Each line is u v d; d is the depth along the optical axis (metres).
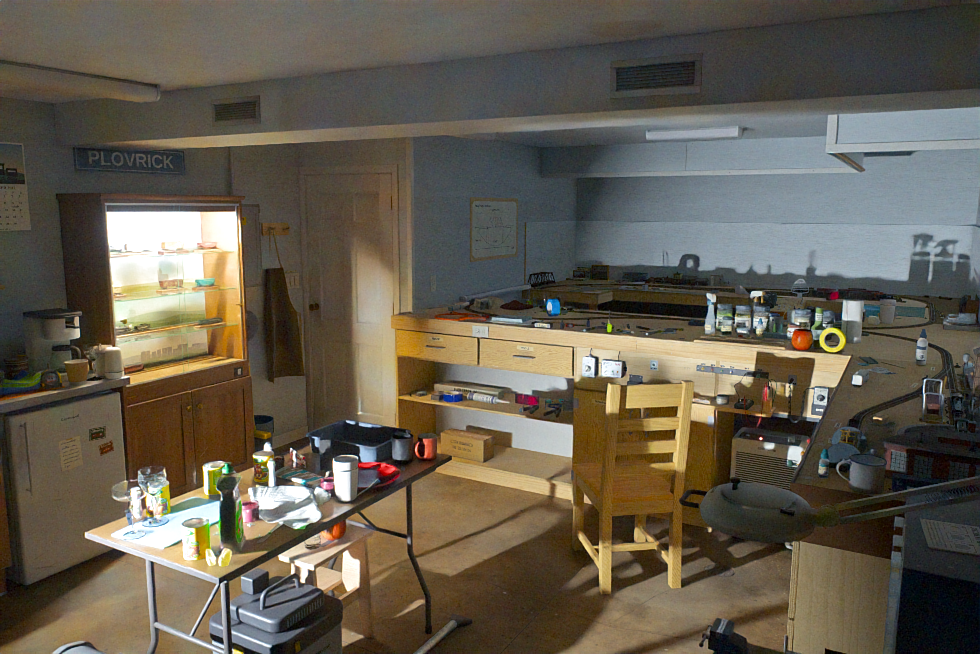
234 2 2.011
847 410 2.706
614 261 7.488
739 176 6.823
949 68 2.041
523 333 4.571
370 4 2.027
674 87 2.400
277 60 2.808
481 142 5.904
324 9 2.080
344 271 5.523
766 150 5.904
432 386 5.396
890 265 6.305
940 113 3.375
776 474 3.893
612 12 2.103
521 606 3.386
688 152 6.199
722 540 4.063
